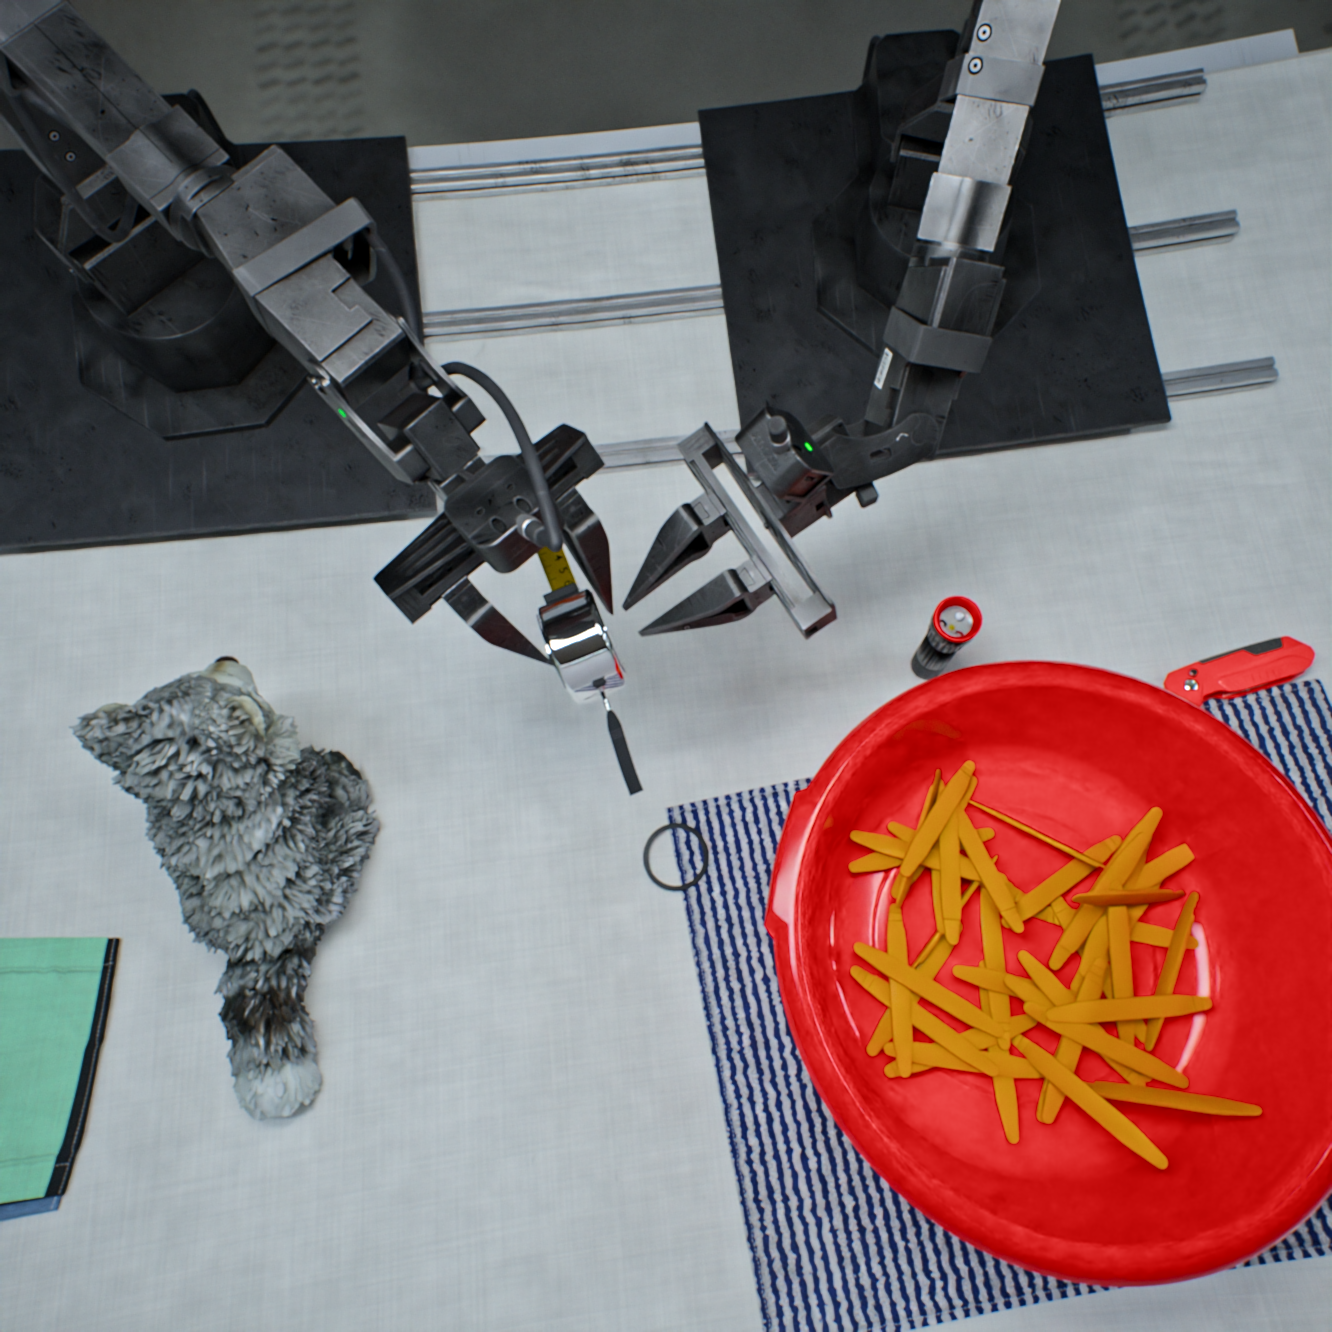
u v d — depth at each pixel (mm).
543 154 1118
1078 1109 859
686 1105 864
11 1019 877
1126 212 1092
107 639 972
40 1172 848
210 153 592
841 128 1090
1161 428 1028
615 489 1013
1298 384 1039
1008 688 816
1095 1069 865
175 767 756
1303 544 995
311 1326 827
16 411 1003
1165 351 1050
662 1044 876
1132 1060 851
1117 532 999
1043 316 1031
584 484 1015
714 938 894
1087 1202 784
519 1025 880
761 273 1046
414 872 914
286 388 1001
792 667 964
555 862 916
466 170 1084
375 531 1001
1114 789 916
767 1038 873
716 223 1062
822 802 784
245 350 985
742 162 1080
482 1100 865
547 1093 866
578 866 915
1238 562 991
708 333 1059
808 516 700
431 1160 854
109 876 915
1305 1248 838
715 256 1083
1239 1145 781
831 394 1011
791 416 638
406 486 985
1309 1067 772
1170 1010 859
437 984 889
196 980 892
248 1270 837
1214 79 1130
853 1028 871
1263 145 1109
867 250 991
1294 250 1077
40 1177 847
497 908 906
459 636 973
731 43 2125
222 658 828
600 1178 850
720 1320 825
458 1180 850
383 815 928
